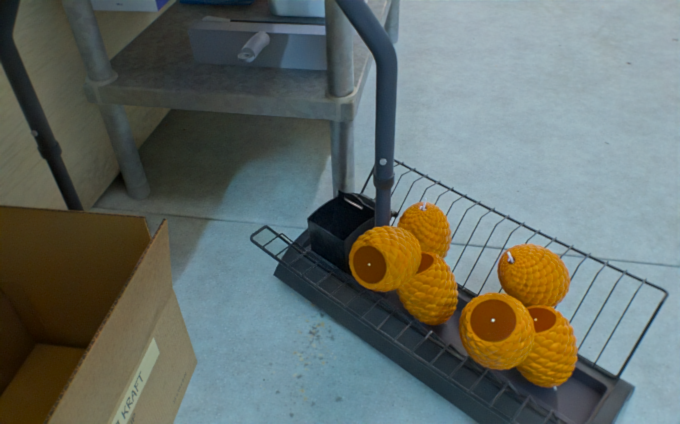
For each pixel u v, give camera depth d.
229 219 1.045
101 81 0.930
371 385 0.768
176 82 0.932
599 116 1.280
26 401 0.725
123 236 0.651
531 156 1.168
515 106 1.326
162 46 1.045
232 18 1.140
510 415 0.682
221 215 1.054
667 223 0.998
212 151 1.220
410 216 0.789
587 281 0.900
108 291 0.721
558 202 1.052
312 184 1.119
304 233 0.901
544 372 0.671
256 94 0.892
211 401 0.757
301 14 1.126
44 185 0.931
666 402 0.735
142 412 0.644
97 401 0.528
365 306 0.807
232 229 1.023
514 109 1.315
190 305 0.888
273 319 0.861
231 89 0.907
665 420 0.716
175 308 0.714
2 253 0.704
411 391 0.759
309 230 0.864
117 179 1.153
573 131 1.236
